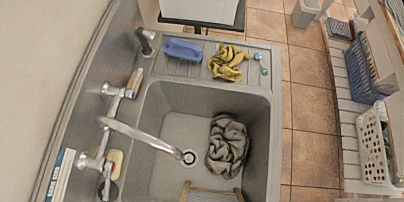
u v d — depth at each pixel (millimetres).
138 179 694
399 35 833
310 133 1528
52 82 379
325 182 1377
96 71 482
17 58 285
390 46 934
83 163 452
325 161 1439
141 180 729
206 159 806
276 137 616
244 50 725
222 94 719
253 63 731
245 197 751
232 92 693
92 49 464
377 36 1039
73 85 426
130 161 605
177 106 893
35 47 319
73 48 429
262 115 732
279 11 2049
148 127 747
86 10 446
